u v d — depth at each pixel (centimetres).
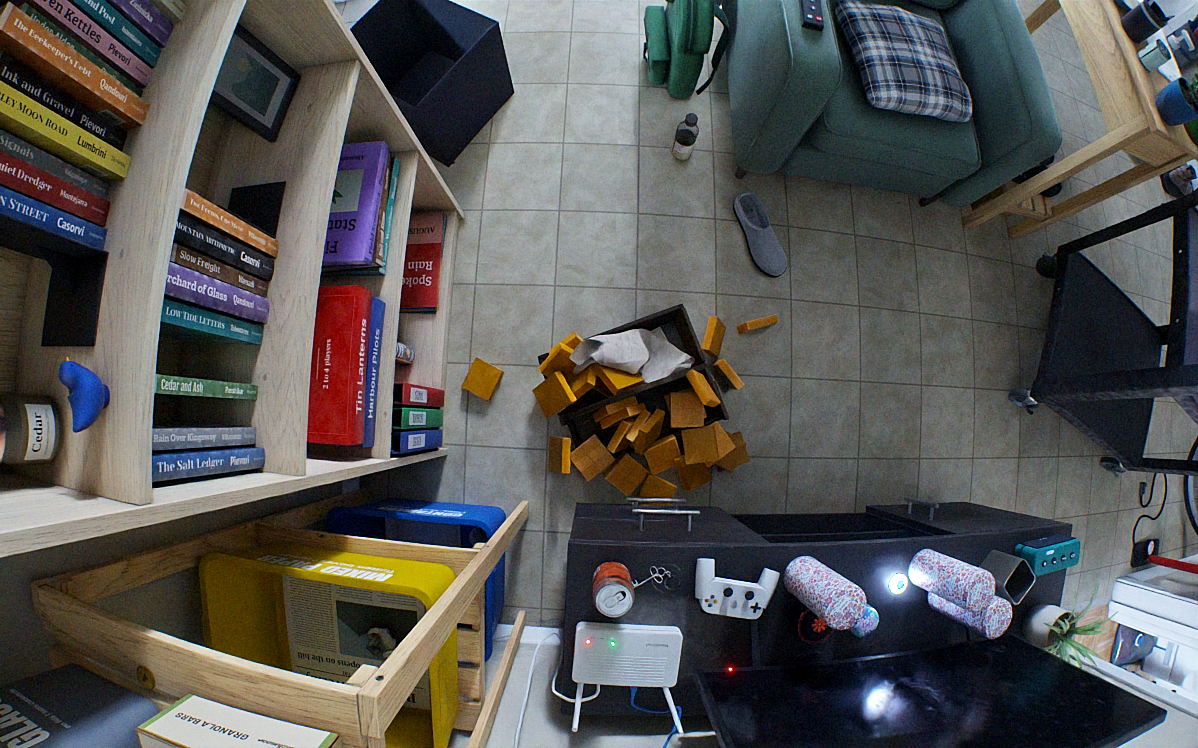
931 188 117.1
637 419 125.7
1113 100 68.4
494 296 139.0
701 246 138.6
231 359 64.3
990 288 136.3
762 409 135.9
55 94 26.1
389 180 94.6
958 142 95.9
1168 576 117.1
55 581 37.7
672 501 112.7
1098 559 129.9
